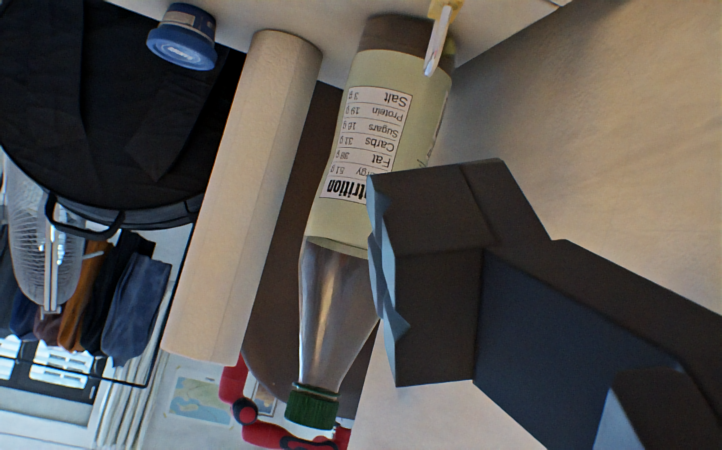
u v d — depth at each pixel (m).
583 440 0.064
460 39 0.476
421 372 0.074
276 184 0.537
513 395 0.070
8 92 0.817
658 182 0.341
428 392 0.497
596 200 0.383
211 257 0.517
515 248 0.064
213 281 0.514
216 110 0.844
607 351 0.057
